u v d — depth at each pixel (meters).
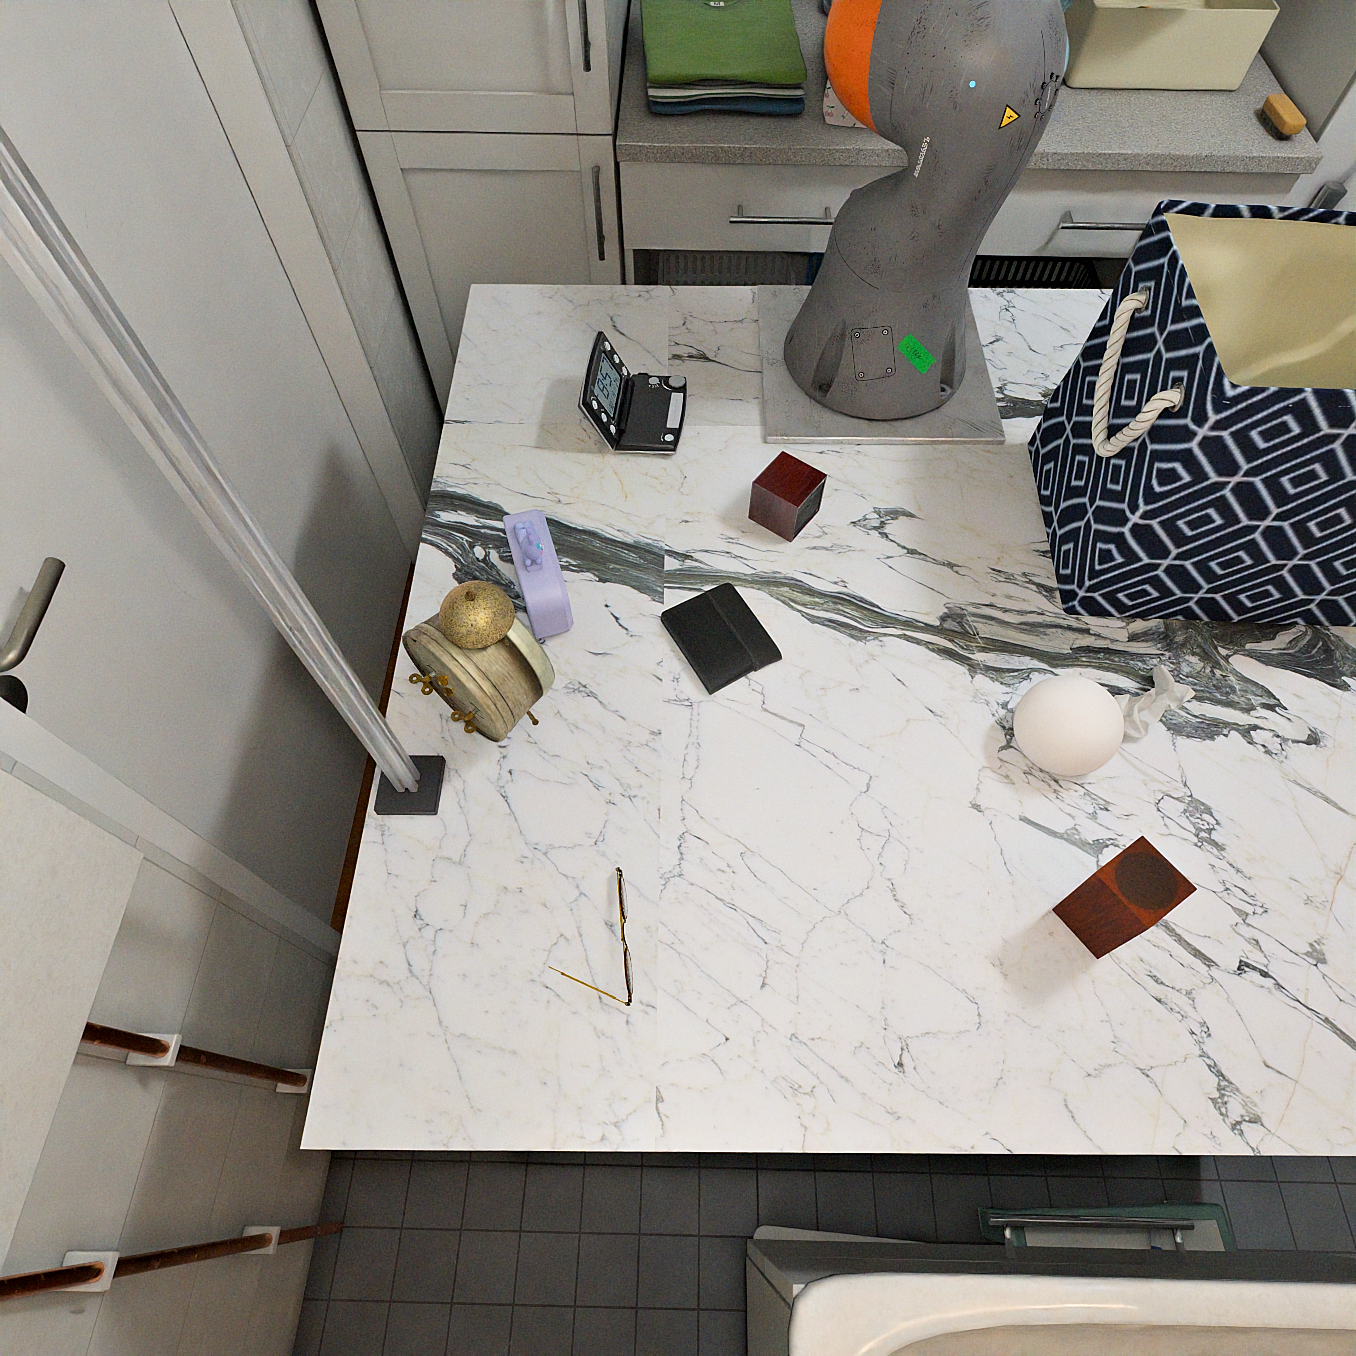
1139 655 0.926
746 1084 0.714
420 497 1.912
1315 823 0.831
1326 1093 0.712
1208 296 0.869
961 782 0.850
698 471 1.056
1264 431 0.714
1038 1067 0.721
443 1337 1.356
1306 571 0.864
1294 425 0.706
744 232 1.599
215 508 0.471
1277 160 1.441
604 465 1.060
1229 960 0.766
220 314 1.231
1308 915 0.786
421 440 1.896
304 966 1.358
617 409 1.070
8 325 0.849
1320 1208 1.449
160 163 1.085
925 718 0.886
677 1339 1.356
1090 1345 0.777
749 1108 0.705
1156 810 0.837
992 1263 0.924
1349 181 1.498
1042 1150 0.691
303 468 1.507
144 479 1.067
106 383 0.396
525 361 1.153
